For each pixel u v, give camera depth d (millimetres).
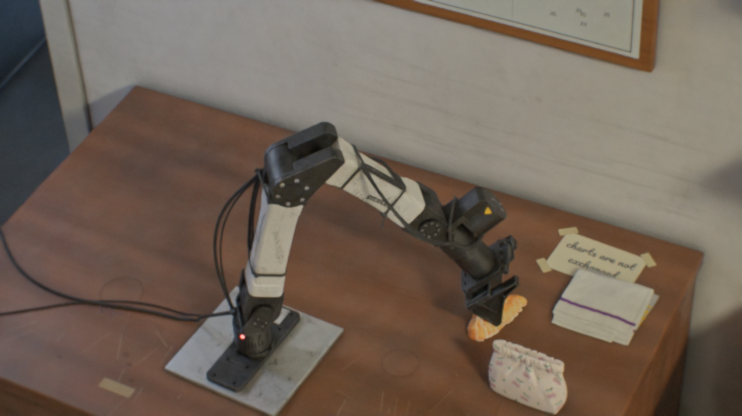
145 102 3337
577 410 2684
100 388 2763
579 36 2763
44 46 5037
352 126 3186
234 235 3031
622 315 2827
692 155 2839
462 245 2678
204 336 2831
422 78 3022
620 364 2755
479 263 2730
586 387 2720
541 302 2871
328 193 3106
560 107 2911
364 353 2799
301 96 3199
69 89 3493
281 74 3186
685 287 2883
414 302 2884
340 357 2795
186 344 2819
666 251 2951
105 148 3234
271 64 3182
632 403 2718
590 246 2969
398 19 2958
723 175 2834
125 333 2857
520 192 3088
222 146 3222
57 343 2845
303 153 2570
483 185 3122
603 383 2725
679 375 3125
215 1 3144
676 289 2879
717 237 2929
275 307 2707
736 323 3039
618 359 2763
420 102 3062
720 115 2755
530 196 3083
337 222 3046
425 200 2662
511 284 2717
